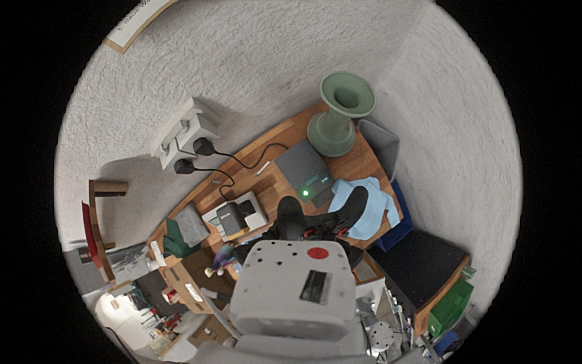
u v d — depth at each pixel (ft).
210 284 1.484
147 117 0.561
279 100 1.428
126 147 0.554
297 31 0.596
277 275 0.292
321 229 0.614
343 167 1.615
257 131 1.843
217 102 0.973
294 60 0.916
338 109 0.677
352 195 0.706
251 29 0.461
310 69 1.117
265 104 1.378
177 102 0.684
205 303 1.270
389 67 1.389
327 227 0.640
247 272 0.308
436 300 0.781
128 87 0.252
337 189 1.564
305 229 0.631
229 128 1.432
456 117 0.727
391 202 1.453
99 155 0.302
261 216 1.650
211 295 0.264
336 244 0.431
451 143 1.055
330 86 0.728
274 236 0.596
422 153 1.921
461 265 0.734
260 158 1.736
